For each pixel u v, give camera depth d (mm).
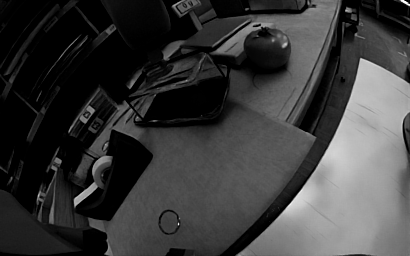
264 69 227
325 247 116
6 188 144
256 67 239
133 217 179
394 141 117
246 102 206
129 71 512
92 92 394
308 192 177
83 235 57
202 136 207
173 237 140
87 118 337
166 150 223
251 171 150
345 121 196
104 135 374
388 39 734
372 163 134
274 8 332
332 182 164
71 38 370
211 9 717
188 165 191
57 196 186
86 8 280
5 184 145
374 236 75
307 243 134
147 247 143
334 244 111
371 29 969
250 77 231
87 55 280
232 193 145
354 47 1030
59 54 362
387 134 132
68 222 164
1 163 150
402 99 122
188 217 149
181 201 165
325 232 130
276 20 317
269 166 143
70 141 394
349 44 1087
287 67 207
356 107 193
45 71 205
